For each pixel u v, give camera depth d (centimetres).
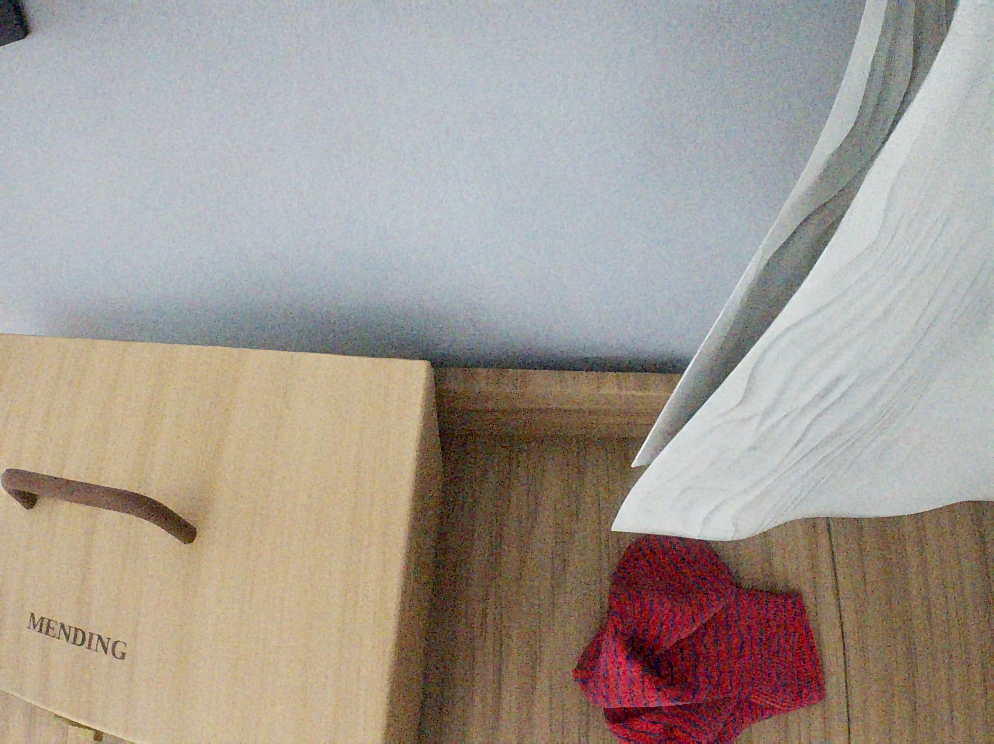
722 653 34.2
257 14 22.5
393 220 33.0
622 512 19.1
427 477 33.3
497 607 39.0
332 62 24.8
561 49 24.4
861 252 9.5
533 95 26.4
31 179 28.7
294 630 25.2
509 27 23.5
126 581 25.6
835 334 11.3
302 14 22.7
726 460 15.8
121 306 38.8
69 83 23.9
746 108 26.2
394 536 27.5
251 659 24.4
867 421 14.5
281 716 23.2
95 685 22.9
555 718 35.4
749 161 28.8
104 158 28.2
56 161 27.9
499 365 44.3
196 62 24.1
